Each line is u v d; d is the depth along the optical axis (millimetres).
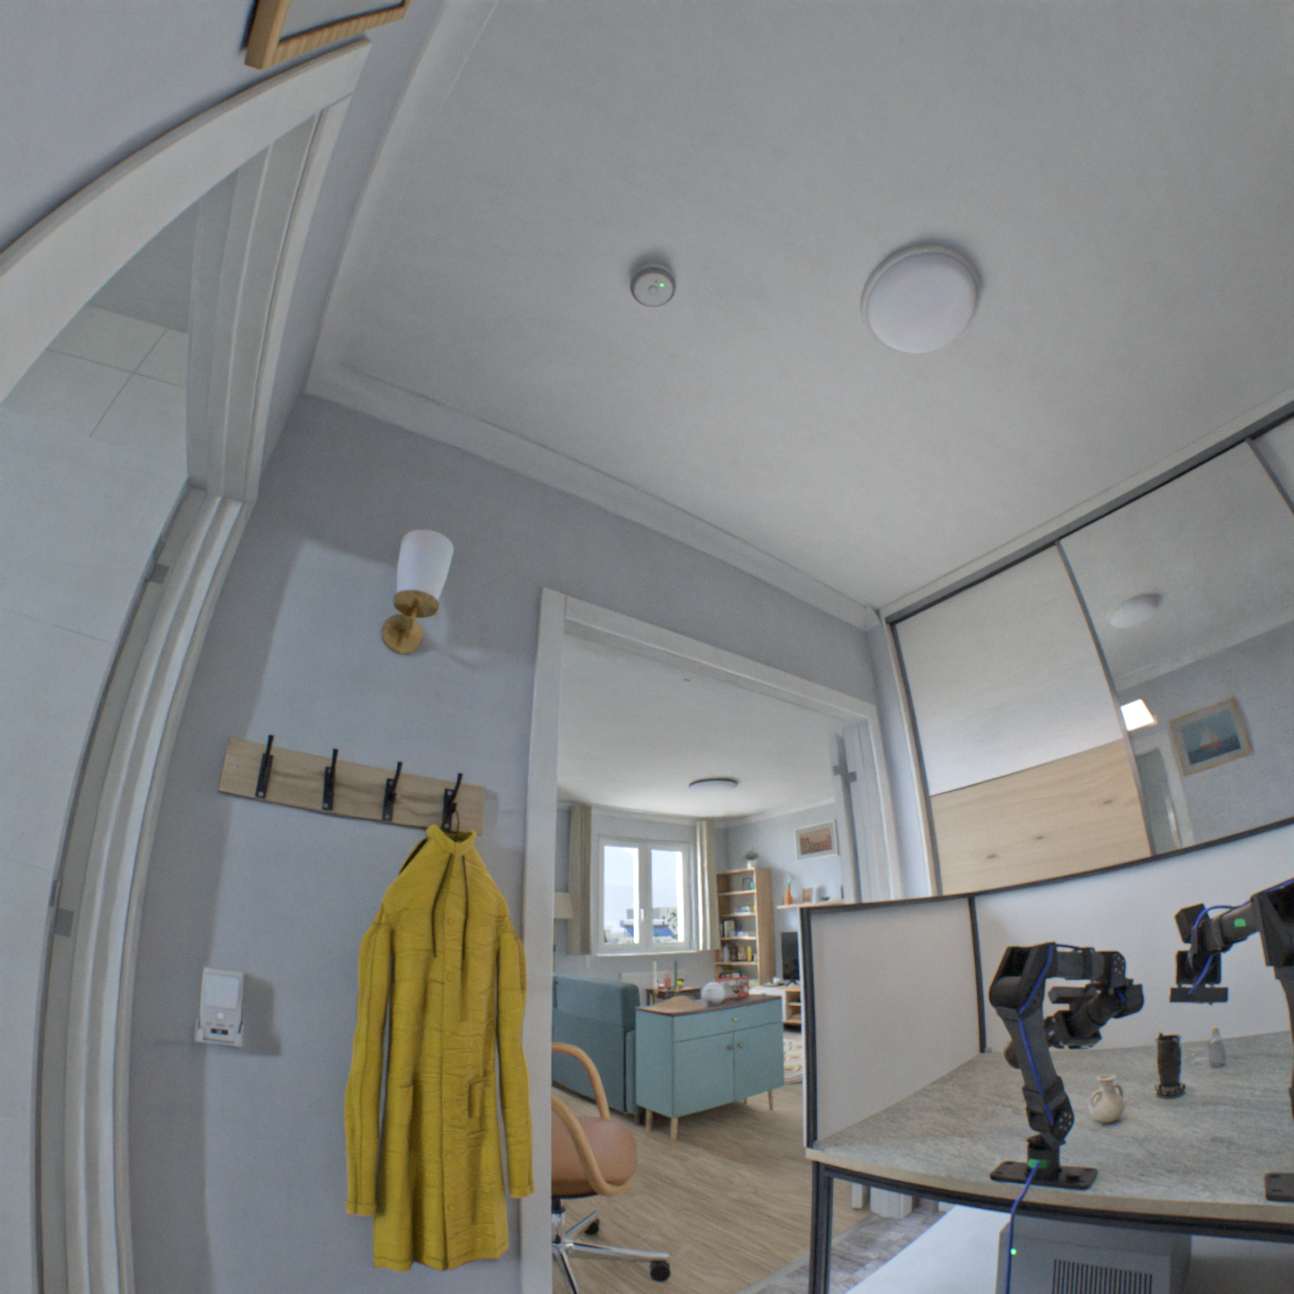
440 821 1162
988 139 755
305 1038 858
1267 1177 353
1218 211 702
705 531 2023
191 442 897
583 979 3609
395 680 1235
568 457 1713
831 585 2362
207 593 979
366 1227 748
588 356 1380
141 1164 587
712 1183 1976
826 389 1449
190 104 223
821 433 1601
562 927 5700
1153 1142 590
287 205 540
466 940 1030
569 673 3181
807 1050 1093
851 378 1405
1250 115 492
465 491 1534
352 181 761
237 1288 564
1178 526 1423
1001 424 1483
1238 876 1000
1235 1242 540
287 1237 663
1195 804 1246
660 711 3710
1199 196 692
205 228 539
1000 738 1942
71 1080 537
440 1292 746
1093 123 649
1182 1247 528
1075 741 1682
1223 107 505
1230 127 532
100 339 1005
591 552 1725
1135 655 1517
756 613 2101
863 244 1043
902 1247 1245
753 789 5754
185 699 942
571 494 1765
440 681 1298
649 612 1774
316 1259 668
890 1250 1244
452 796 1158
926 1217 1401
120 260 241
